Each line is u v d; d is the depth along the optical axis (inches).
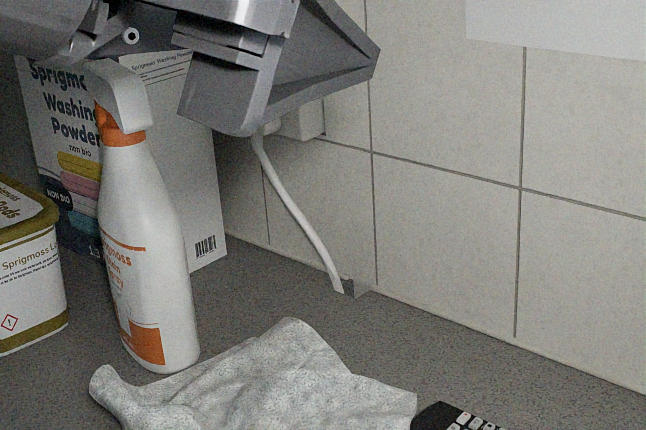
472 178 25.74
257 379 25.34
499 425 23.06
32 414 24.91
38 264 27.74
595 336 24.51
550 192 23.91
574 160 22.99
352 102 28.25
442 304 28.55
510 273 25.97
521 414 23.43
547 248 24.65
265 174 32.98
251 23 6.83
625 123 21.54
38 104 32.93
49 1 8.02
